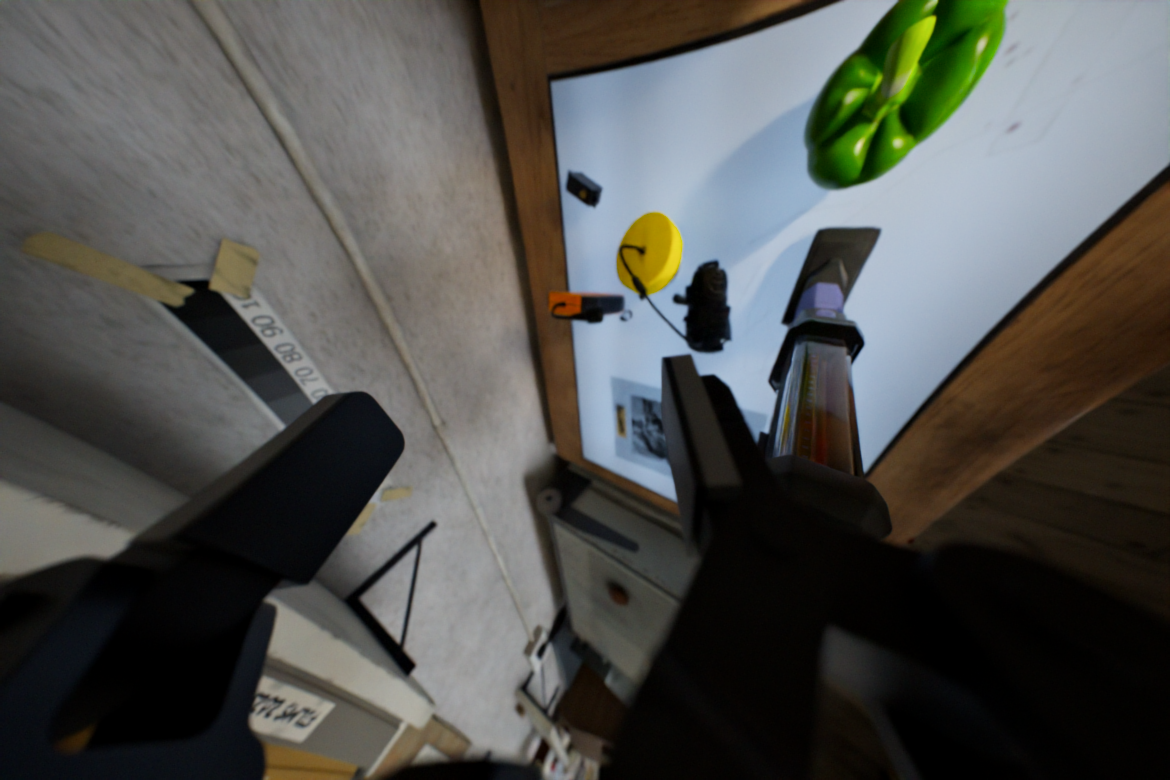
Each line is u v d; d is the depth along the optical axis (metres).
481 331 0.574
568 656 1.532
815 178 0.264
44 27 0.259
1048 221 0.271
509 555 0.884
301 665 0.279
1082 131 0.252
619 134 0.379
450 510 0.636
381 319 0.428
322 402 0.075
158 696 0.055
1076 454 1.009
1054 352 0.302
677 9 0.310
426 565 0.625
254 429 0.362
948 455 0.373
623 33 0.337
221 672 0.055
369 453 0.081
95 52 0.268
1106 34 0.238
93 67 0.268
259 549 0.059
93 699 0.051
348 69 0.355
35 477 0.181
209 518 0.054
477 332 0.567
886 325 0.338
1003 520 1.172
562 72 0.384
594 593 0.897
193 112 0.294
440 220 0.459
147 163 0.284
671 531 0.748
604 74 0.361
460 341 0.542
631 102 0.359
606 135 0.388
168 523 0.054
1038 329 0.298
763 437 0.190
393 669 0.388
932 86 0.220
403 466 0.517
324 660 0.294
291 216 0.341
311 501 0.067
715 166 0.345
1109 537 1.082
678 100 0.336
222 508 0.056
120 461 0.303
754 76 0.302
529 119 0.430
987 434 0.348
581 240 0.477
